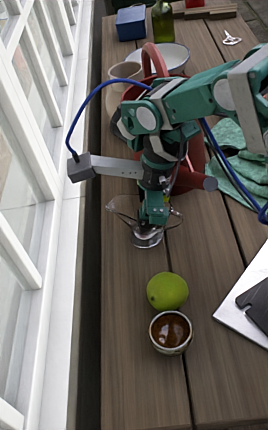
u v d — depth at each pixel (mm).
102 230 825
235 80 394
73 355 609
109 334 656
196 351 609
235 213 791
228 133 928
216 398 557
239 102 408
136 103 534
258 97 393
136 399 576
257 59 395
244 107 407
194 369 591
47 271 687
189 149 781
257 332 603
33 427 525
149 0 3534
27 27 833
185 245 758
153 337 604
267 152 428
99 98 1477
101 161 630
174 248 757
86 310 745
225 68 454
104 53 1448
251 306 625
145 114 533
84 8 1752
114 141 1044
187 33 1438
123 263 754
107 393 589
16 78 689
